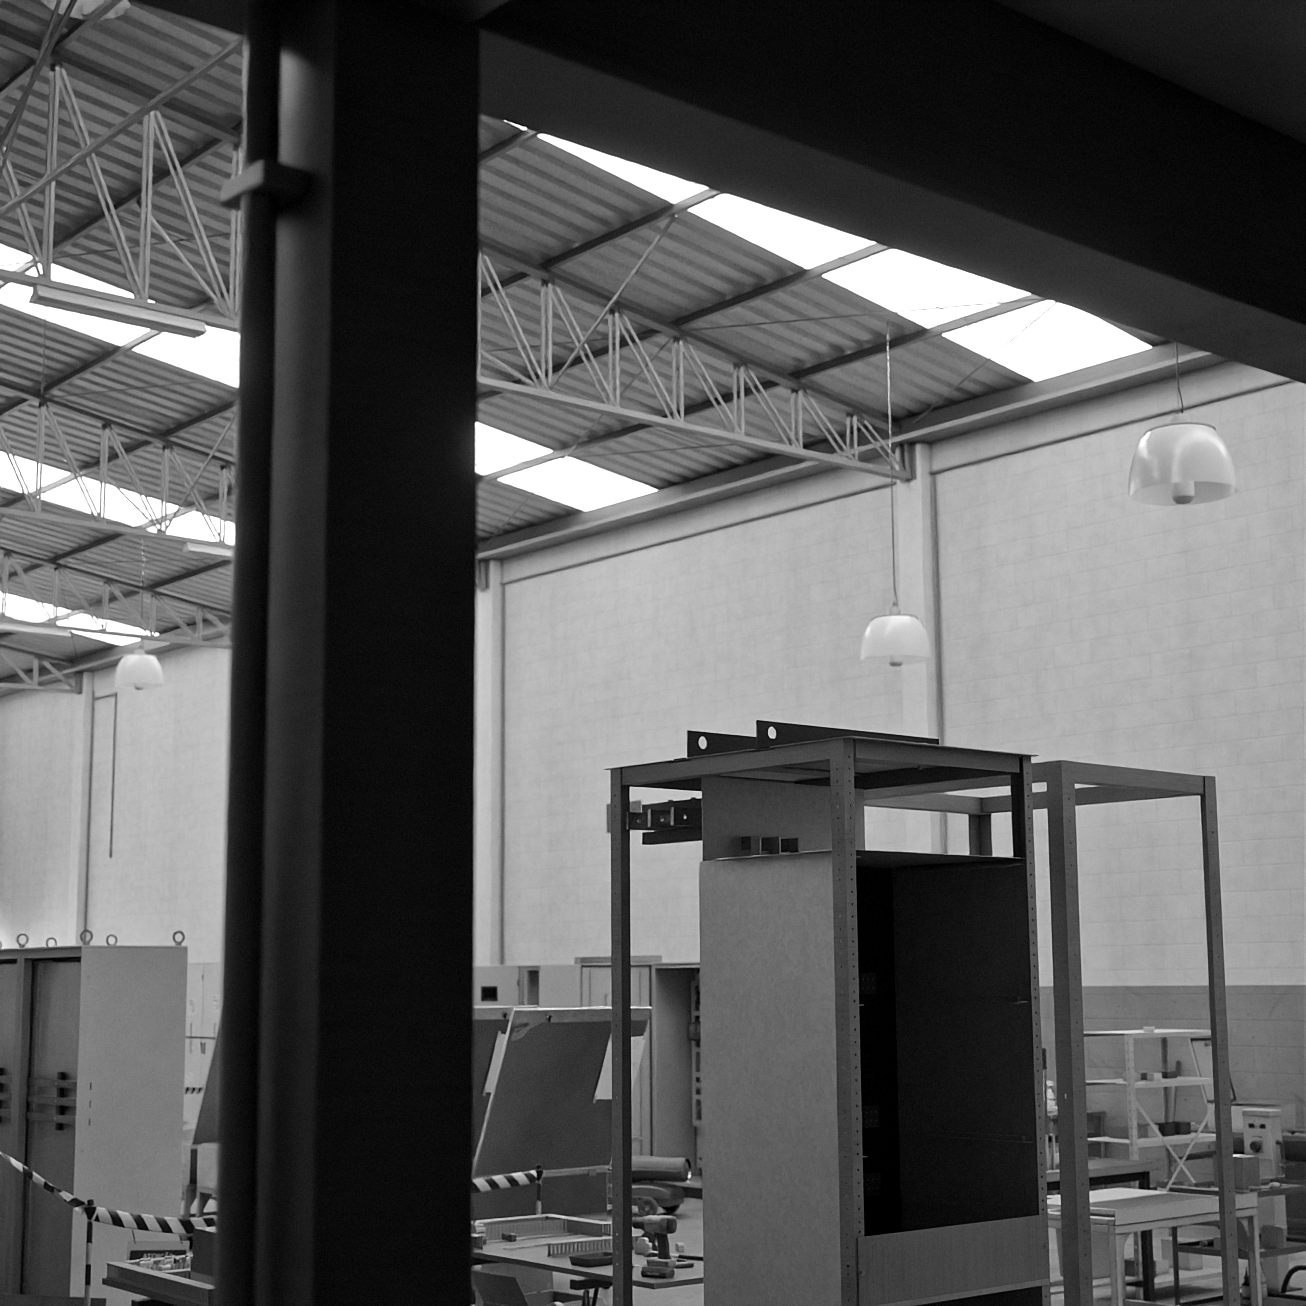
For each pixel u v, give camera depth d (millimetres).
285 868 1309
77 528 25355
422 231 1390
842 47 1782
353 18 1374
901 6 1841
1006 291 16209
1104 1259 11928
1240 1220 10500
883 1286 4042
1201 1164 16107
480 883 23645
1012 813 4536
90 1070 10377
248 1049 1282
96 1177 10329
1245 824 16092
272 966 1309
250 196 1367
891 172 1718
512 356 18530
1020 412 18059
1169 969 16506
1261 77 2105
